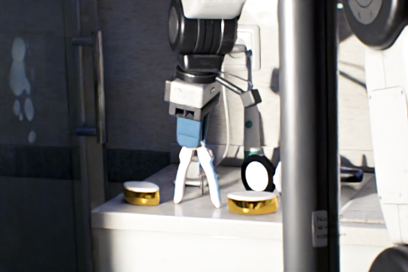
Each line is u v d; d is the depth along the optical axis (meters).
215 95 1.931
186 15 1.813
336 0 1.015
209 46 1.847
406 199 1.163
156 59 2.258
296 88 1.016
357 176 2.039
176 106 1.880
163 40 2.246
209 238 1.897
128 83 2.287
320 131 1.021
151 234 1.931
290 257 1.050
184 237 1.912
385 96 1.186
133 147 2.309
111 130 2.319
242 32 2.177
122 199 2.016
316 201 1.031
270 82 2.189
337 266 1.054
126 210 1.943
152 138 2.292
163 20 2.239
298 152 1.026
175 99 1.876
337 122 1.033
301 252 1.042
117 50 2.282
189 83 1.870
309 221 1.035
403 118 1.154
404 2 1.128
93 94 2.295
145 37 2.257
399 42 1.150
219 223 1.871
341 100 2.149
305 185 1.029
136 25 2.259
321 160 1.026
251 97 1.850
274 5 2.159
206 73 1.877
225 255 1.893
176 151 2.266
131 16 2.259
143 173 2.312
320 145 1.023
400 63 1.152
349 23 1.225
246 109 2.072
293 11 1.005
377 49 1.190
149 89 2.275
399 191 1.176
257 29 2.171
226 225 1.867
